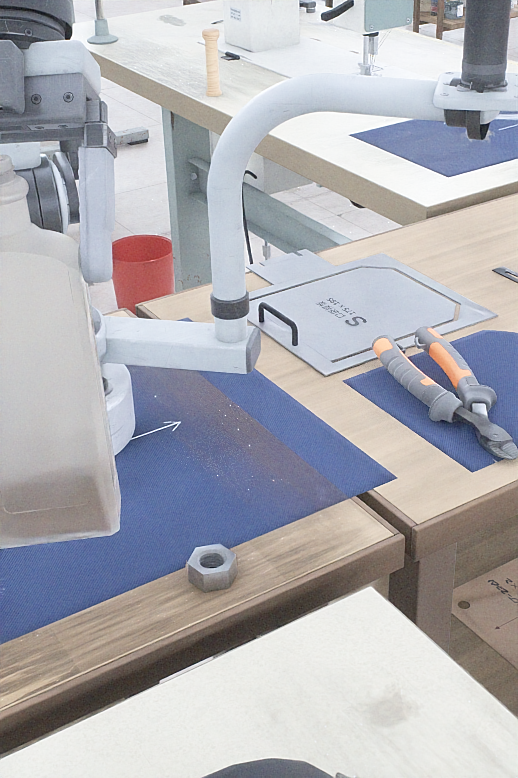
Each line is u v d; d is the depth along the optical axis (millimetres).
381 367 1026
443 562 922
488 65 706
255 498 858
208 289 1181
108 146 496
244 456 908
